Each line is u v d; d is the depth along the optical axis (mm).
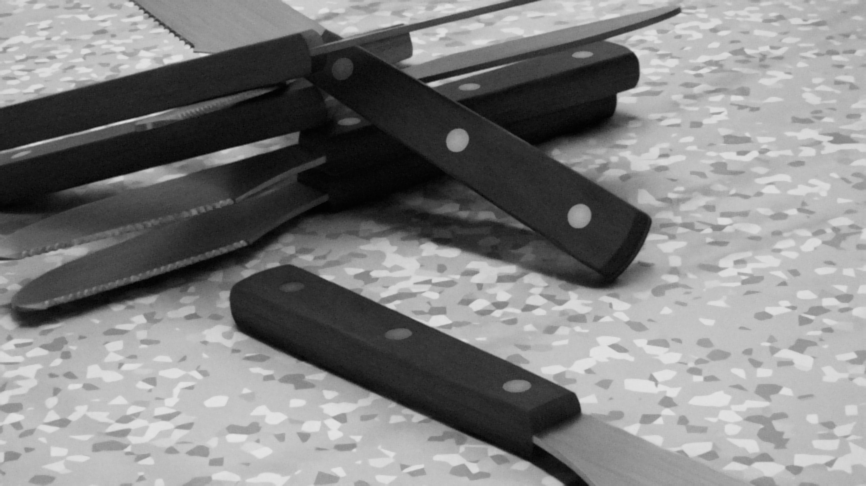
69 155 619
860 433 479
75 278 568
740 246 574
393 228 600
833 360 512
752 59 705
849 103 664
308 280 543
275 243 596
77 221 573
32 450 498
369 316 522
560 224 558
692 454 477
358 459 485
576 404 481
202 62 579
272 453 490
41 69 745
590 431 474
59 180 622
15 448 499
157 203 581
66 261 595
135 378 528
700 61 707
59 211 628
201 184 591
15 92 725
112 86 586
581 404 501
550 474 473
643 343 527
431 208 611
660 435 485
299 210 601
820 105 664
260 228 590
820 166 620
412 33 752
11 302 573
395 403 508
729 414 492
